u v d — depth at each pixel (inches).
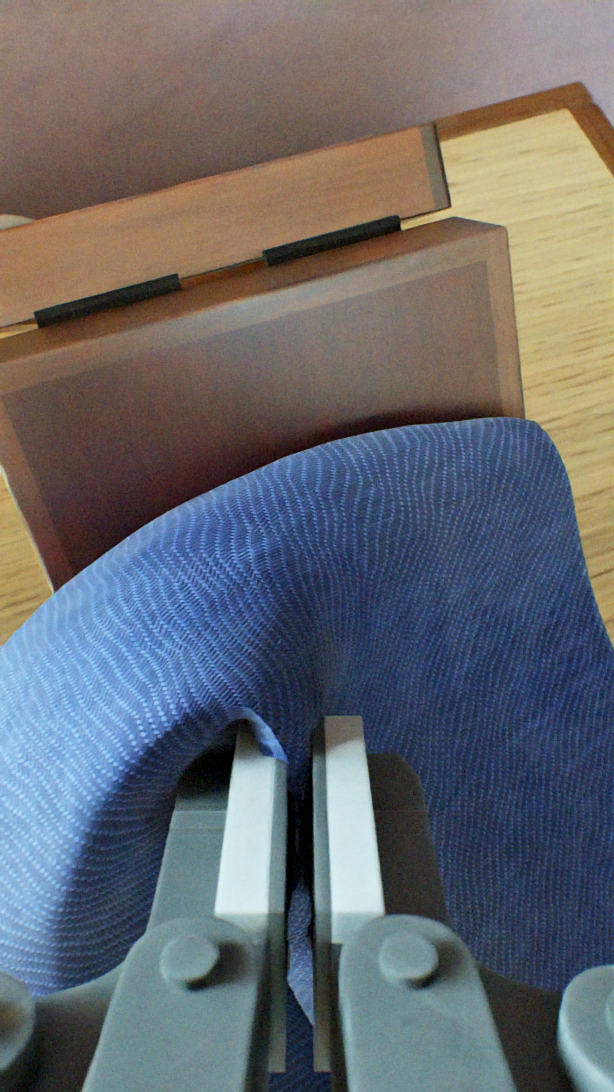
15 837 4.09
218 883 3.52
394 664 5.41
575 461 9.69
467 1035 2.66
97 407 5.23
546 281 10.74
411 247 5.41
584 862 6.17
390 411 5.76
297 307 5.29
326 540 5.01
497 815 5.87
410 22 14.23
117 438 5.35
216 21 13.05
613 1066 2.57
